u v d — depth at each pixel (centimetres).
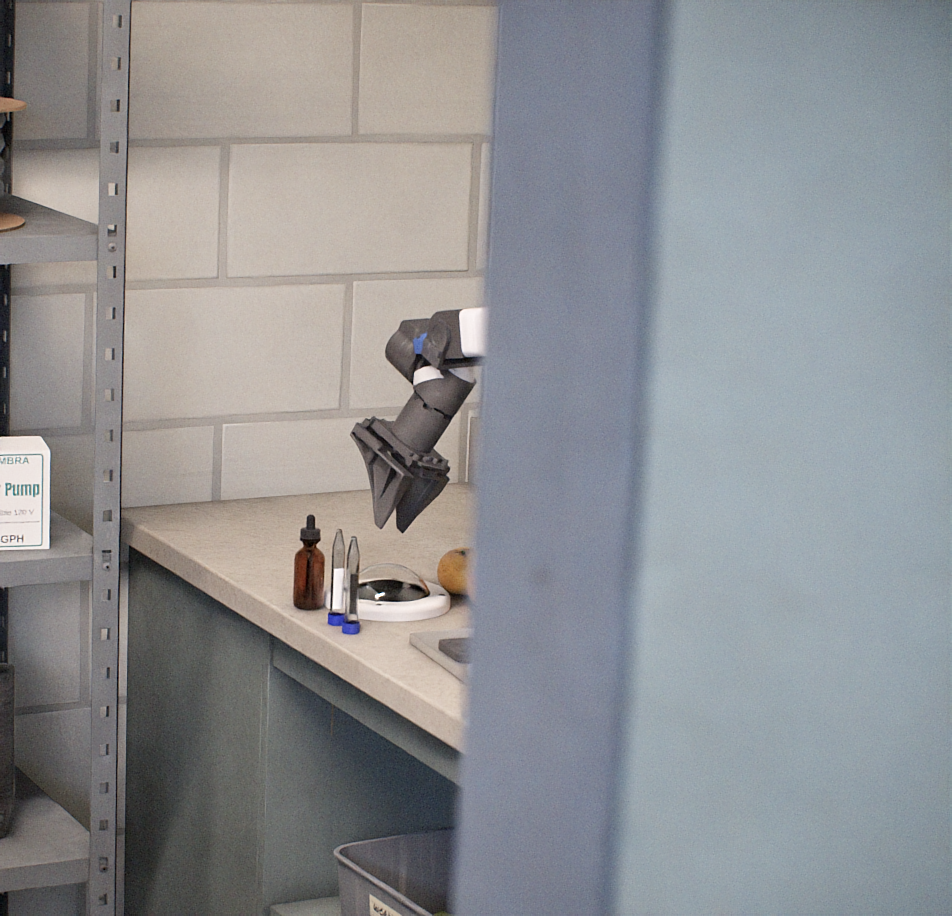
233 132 383.3
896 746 63.7
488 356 90.7
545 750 89.2
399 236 398.8
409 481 323.5
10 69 362.5
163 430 388.9
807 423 66.1
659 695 73.1
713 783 71.0
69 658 390.2
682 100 69.9
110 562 337.8
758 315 67.6
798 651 67.1
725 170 68.4
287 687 350.5
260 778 353.6
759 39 66.6
